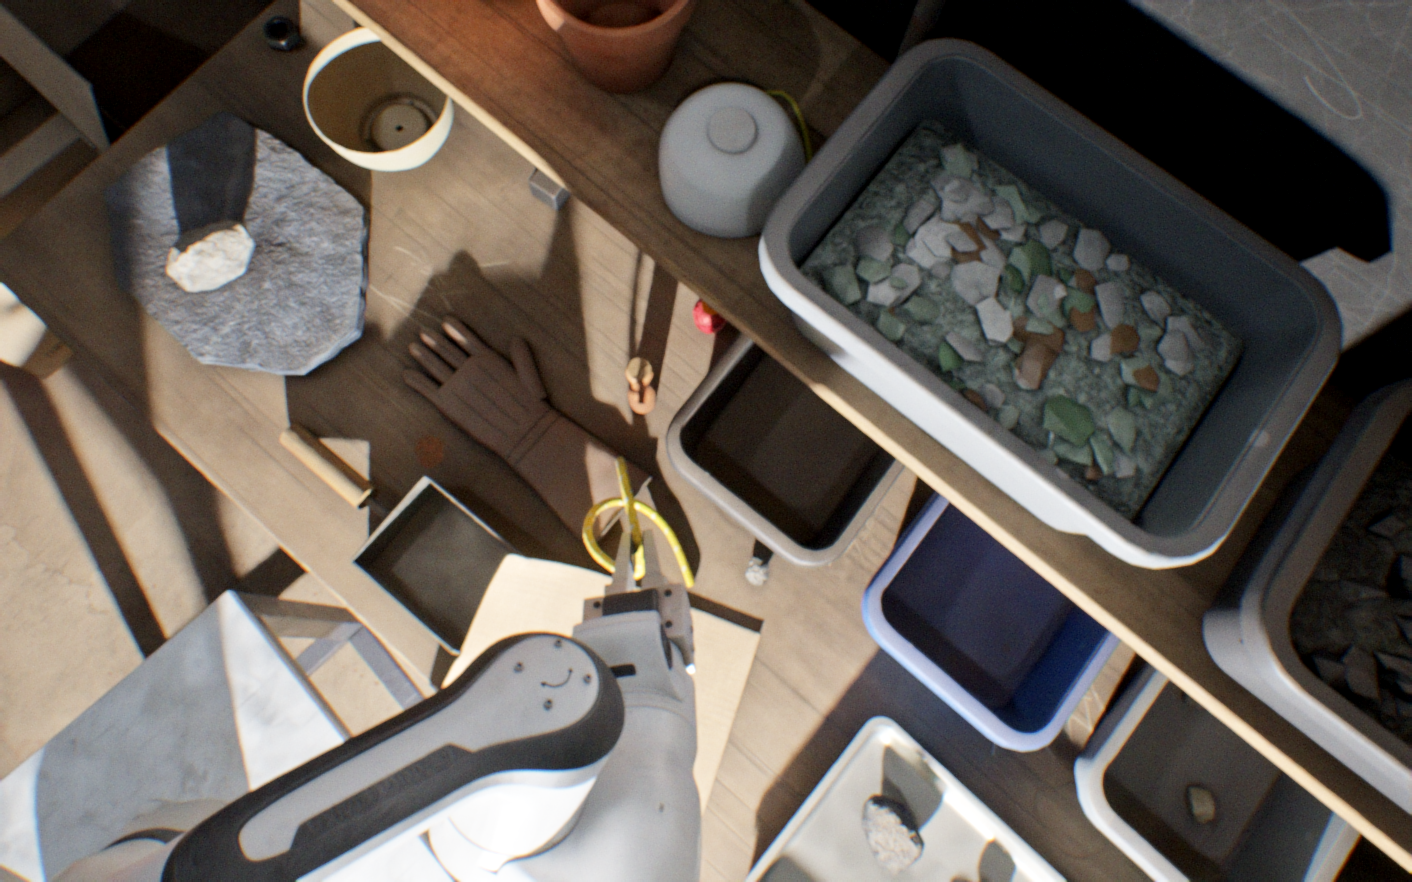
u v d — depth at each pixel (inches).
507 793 23.79
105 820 44.83
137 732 45.88
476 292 48.07
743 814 41.89
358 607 43.76
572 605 43.35
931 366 27.40
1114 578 28.85
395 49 33.67
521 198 49.56
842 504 45.16
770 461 46.04
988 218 28.39
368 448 45.76
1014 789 42.51
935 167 29.11
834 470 46.02
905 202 28.77
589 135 32.37
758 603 44.33
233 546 74.83
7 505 75.17
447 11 33.50
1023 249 27.99
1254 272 26.41
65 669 72.03
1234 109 25.45
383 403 46.37
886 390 28.95
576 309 47.99
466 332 46.72
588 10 33.07
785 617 44.20
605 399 46.76
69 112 54.90
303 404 46.25
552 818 25.01
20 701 71.36
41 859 44.38
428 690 72.38
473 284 48.18
